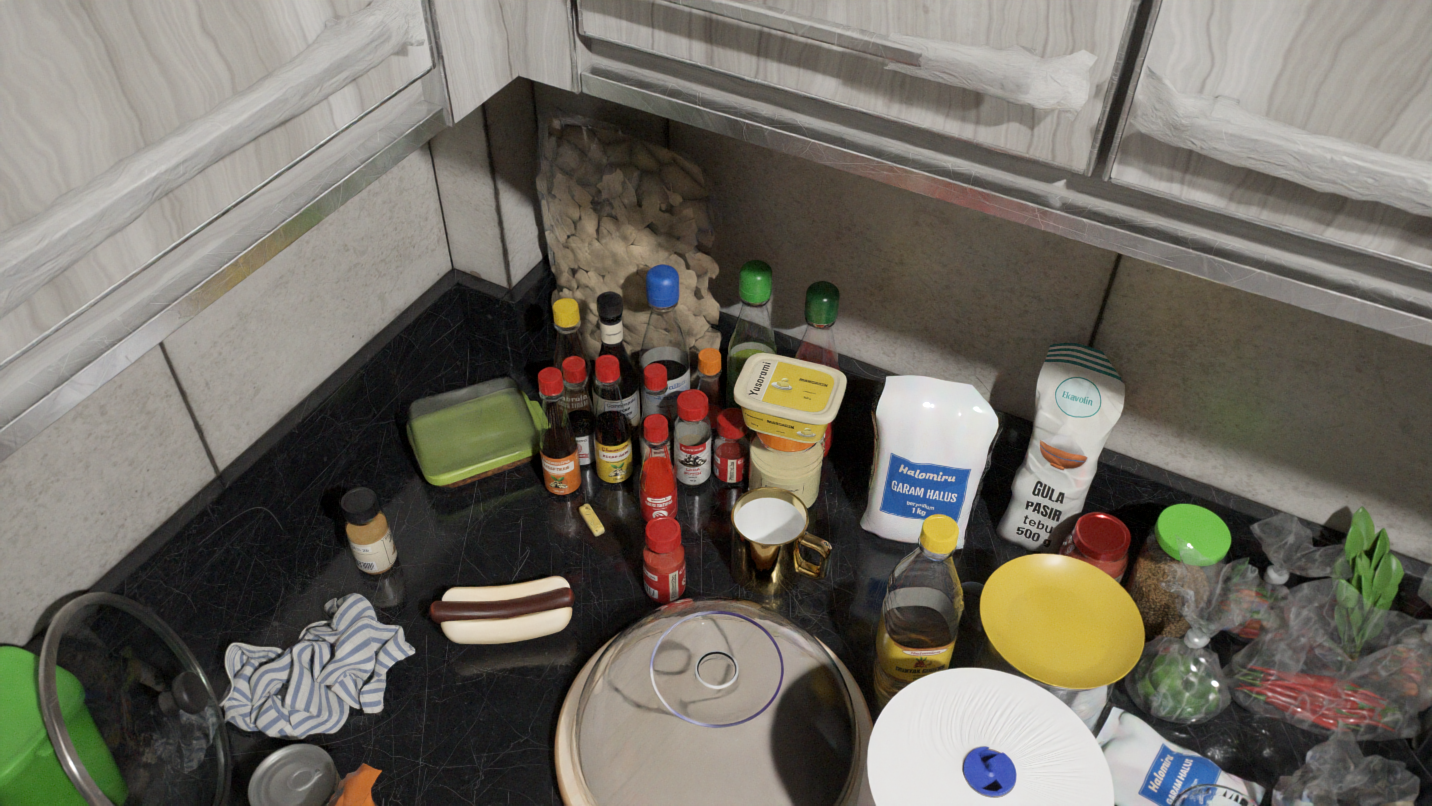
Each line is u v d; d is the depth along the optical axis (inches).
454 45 30.51
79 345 24.15
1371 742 44.96
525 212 55.77
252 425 49.02
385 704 45.66
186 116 23.62
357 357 53.32
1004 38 25.74
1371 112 23.03
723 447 53.94
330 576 50.05
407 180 52.61
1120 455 49.48
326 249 49.36
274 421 50.18
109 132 22.16
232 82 24.37
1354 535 43.75
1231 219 26.74
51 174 21.38
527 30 32.33
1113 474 49.33
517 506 52.96
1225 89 24.12
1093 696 41.59
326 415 51.82
